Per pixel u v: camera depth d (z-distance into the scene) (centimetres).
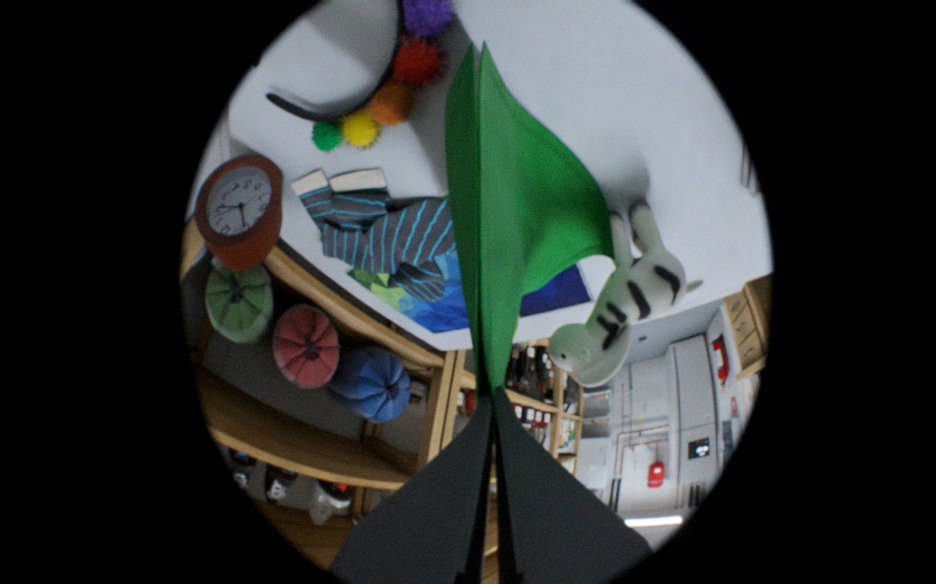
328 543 30.5
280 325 34.9
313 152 15.2
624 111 9.7
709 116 6.7
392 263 25.7
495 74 7.3
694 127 7.9
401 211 19.2
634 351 256.8
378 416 47.2
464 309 34.2
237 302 23.7
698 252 16.0
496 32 7.9
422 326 42.8
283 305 56.5
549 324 34.0
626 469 217.0
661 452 193.3
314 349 37.1
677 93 6.9
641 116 9.4
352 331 54.5
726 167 8.3
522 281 15.0
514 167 12.3
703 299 22.4
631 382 281.7
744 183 7.7
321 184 18.0
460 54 9.3
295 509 36.5
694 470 118.6
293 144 14.2
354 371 47.5
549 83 10.0
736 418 86.3
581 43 7.3
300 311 38.4
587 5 5.3
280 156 15.1
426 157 15.8
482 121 6.6
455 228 11.2
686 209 13.1
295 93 10.1
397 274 26.8
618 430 260.6
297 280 36.5
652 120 9.3
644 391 261.9
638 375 281.6
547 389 156.5
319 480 32.9
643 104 8.7
